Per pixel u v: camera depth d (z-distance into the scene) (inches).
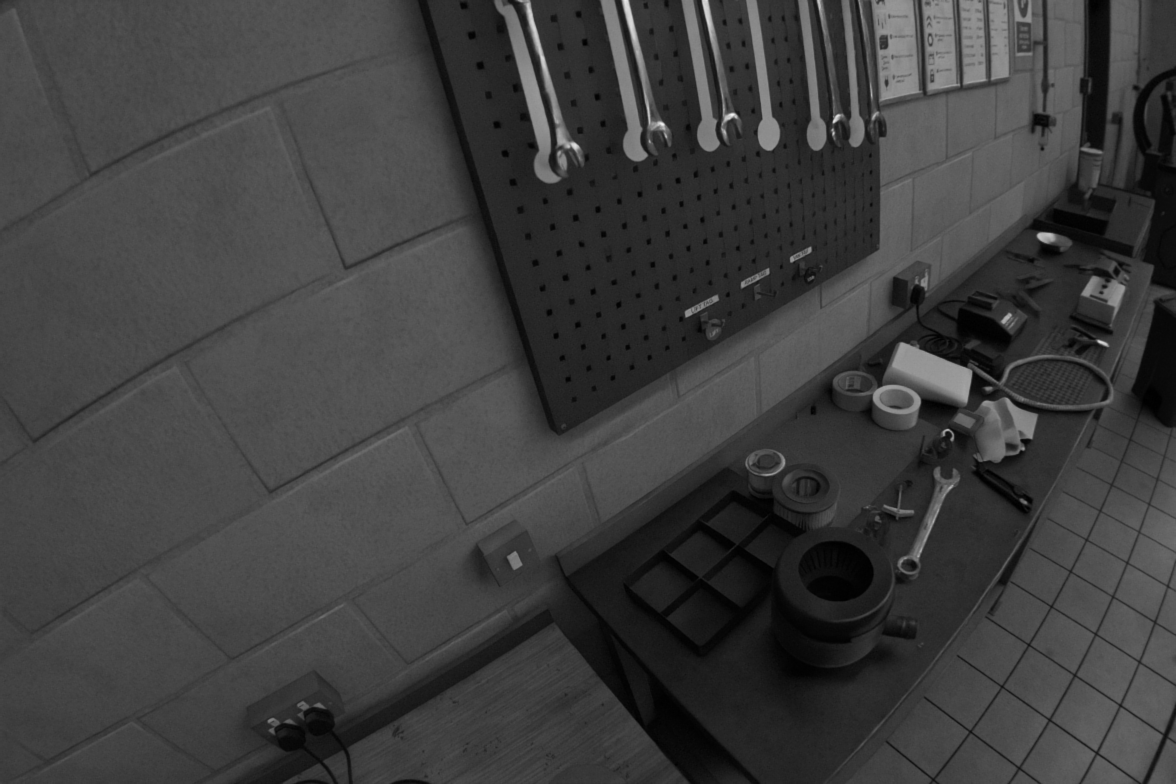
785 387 47.65
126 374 19.84
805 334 46.35
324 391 25.78
